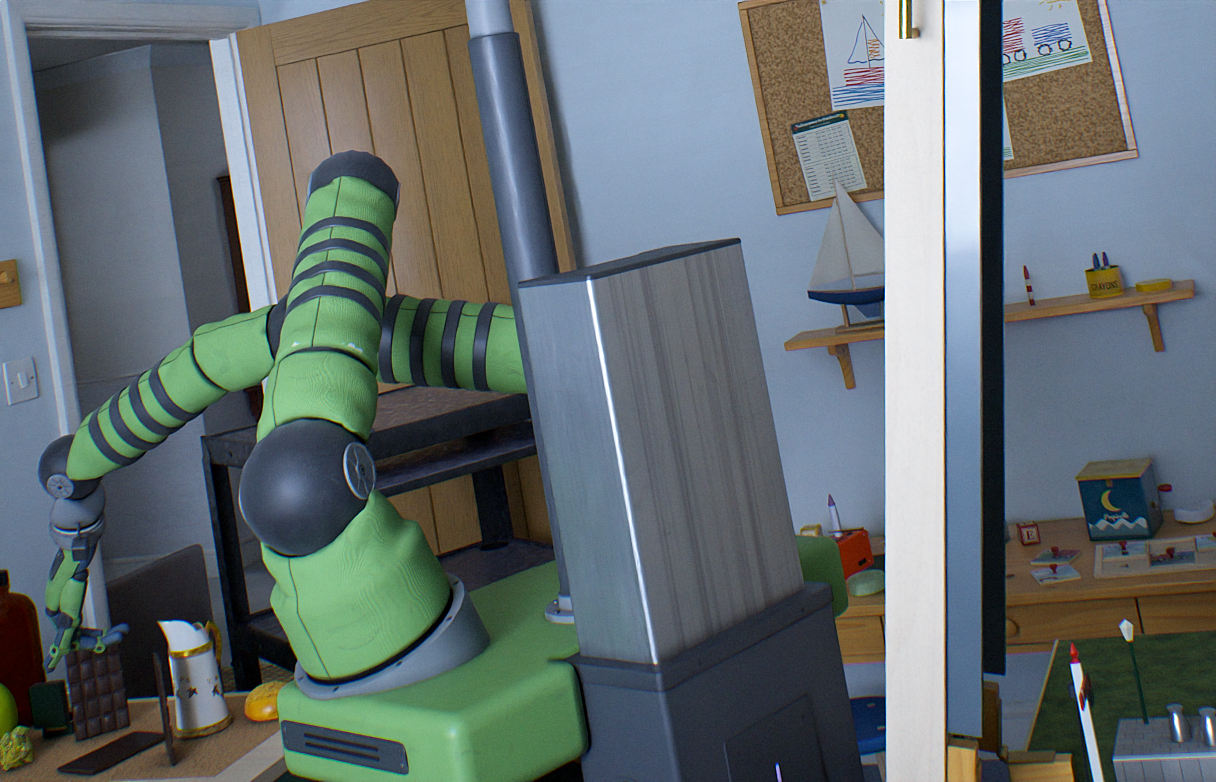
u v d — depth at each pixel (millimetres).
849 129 3868
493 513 3788
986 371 1524
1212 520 3432
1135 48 3657
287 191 4253
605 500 1414
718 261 1533
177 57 7558
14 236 3418
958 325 1389
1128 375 3641
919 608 1386
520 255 1593
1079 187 3690
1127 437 3638
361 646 1440
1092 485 3438
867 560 3532
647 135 4059
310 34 4237
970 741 1390
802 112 3910
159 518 7304
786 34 3930
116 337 7414
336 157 1805
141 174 7392
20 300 3374
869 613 3271
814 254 3901
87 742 2146
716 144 3995
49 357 3442
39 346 3421
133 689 3766
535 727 1377
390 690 1433
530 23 4009
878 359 3839
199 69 7744
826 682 1500
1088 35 3683
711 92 4004
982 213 1530
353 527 1453
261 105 4290
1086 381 3673
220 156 7760
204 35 4269
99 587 3417
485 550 3676
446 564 3613
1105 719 1616
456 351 1812
